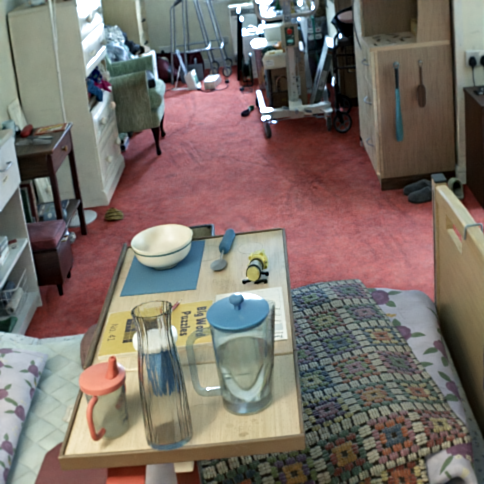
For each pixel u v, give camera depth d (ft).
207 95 25.036
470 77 15.124
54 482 5.541
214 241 6.489
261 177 17.618
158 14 28.080
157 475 5.243
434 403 5.502
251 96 24.197
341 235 14.364
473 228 6.295
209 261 6.162
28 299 13.002
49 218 14.671
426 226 14.237
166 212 16.470
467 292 6.587
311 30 23.983
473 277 6.311
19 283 12.545
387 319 6.537
